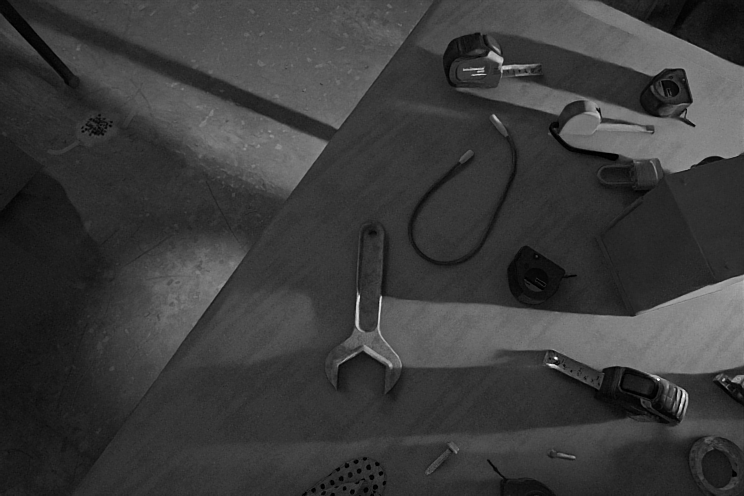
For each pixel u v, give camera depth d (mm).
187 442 628
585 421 641
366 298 681
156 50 1905
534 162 756
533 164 755
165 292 1609
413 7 1982
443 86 797
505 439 633
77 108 1821
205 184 1729
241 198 1714
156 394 646
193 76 1869
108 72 1872
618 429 638
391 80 800
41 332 1565
